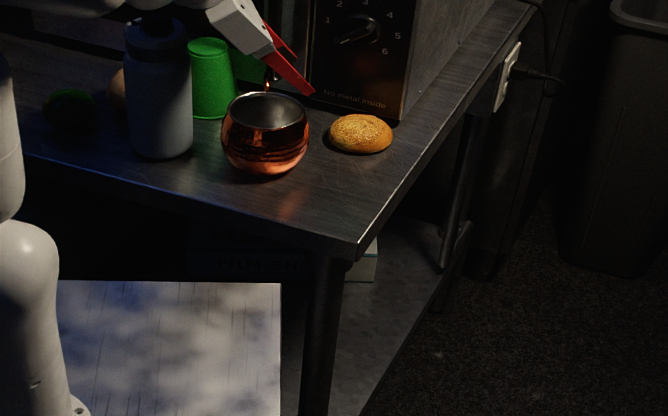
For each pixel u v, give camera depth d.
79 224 2.051
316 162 1.429
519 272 2.538
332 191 1.386
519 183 2.204
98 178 1.396
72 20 1.557
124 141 1.441
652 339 2.398
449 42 1.560
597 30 2.285
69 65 1.569
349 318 2.057
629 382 2.300
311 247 1.349
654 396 2.274
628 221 2.401
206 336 1.189
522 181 2.198
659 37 2.038
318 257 1.392
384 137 1.442
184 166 1.408
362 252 1.342
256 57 1.243
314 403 1.639
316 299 1.464
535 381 2.288
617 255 2.488
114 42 1.559
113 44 1.563
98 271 2.116
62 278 1.995
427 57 1.475
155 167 1.403
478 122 1.852
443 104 1.545
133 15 1.545
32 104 1.492
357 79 1.456
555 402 2.248
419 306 2.091
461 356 2.330
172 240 2.194
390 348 2.005
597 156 2.298
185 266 2.139
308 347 1.547
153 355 1.164
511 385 2.276
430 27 1.429
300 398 1.651
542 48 1.960
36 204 2.082
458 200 1.992
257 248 2.071
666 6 2.498
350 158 1.439
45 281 0.869
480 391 2.259
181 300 1.228
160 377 1.142
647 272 2.561
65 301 1.217
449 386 2.265
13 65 1.561
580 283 2.521
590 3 2.008
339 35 1.415
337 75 1.462
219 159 1.423
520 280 2.518
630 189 2.332
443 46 1.536
